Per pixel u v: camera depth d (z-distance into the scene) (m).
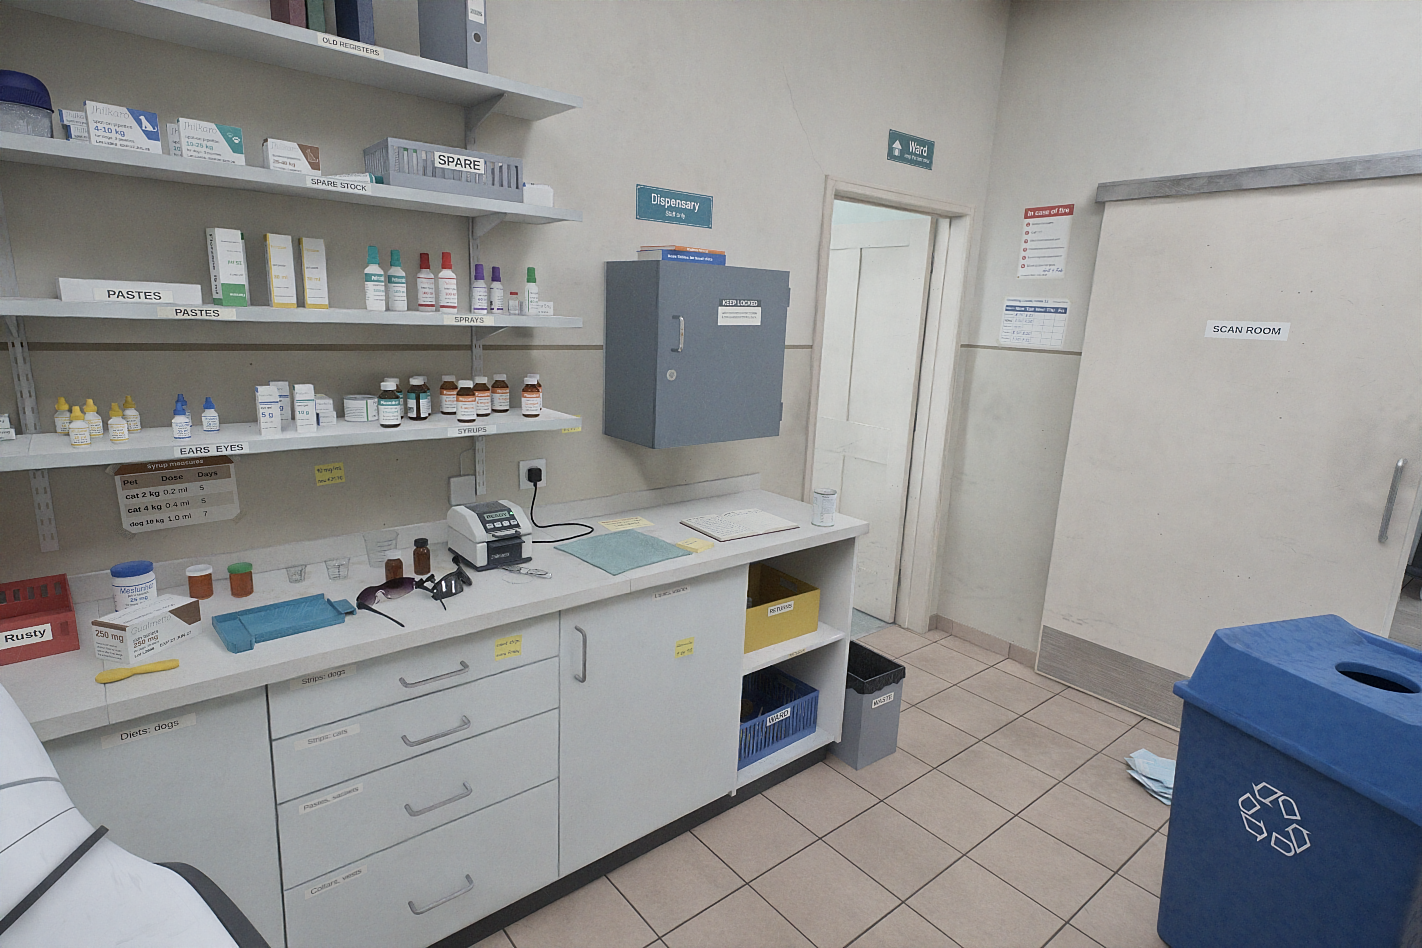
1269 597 2.670
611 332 2.218
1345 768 1.524
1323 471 2.519
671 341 2.075
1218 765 1.771
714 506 2.526
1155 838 2.343
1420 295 2.303
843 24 2.631
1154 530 2.931
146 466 1.612
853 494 3.954
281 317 1.493
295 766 1.439
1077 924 1.998
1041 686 3.262
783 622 2.401
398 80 1.673
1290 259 2.528
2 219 1.400
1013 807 2.453
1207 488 2.779
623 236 2.236
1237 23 2.621
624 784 1.988
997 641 3.550
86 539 1.573
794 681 2.665
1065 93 3.071
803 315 2.785
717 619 2.092
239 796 1.386
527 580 1.794
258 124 1.622
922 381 3.577
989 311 3.416
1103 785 2.593
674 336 2.078
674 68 2.237
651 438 2.116
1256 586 2.696
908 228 3.504
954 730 2.886
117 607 1.509
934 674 3.325
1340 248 2.430
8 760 0.329
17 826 0.316
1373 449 2.419
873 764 2.646
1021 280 3.288
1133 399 2.939
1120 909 2.057
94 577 1.582
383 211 1.807
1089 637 3.170
